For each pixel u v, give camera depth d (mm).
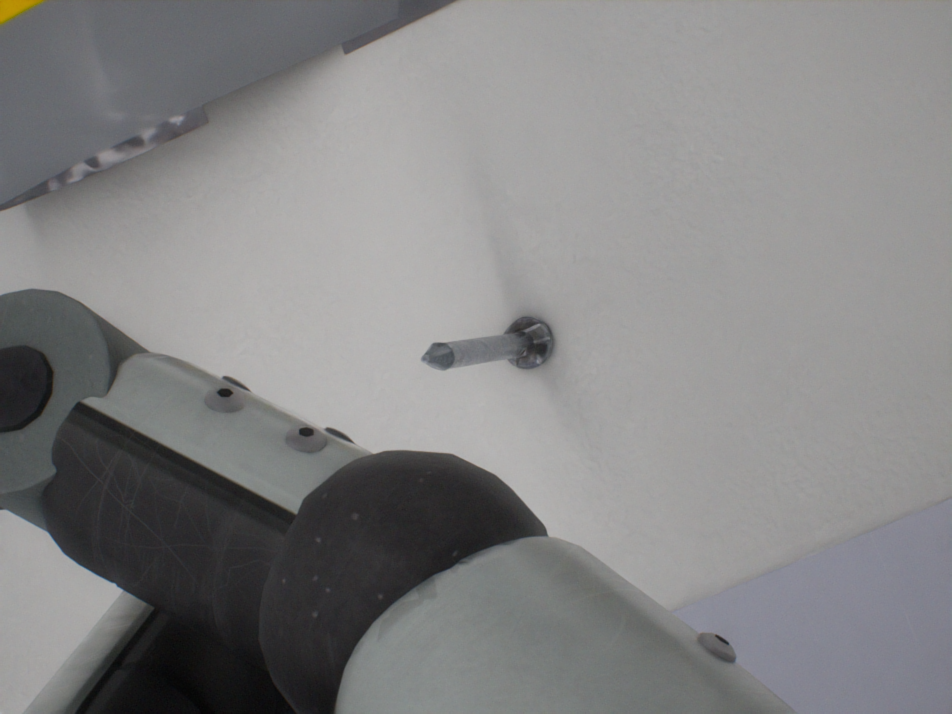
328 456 148
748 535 273
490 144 280
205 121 289
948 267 265
